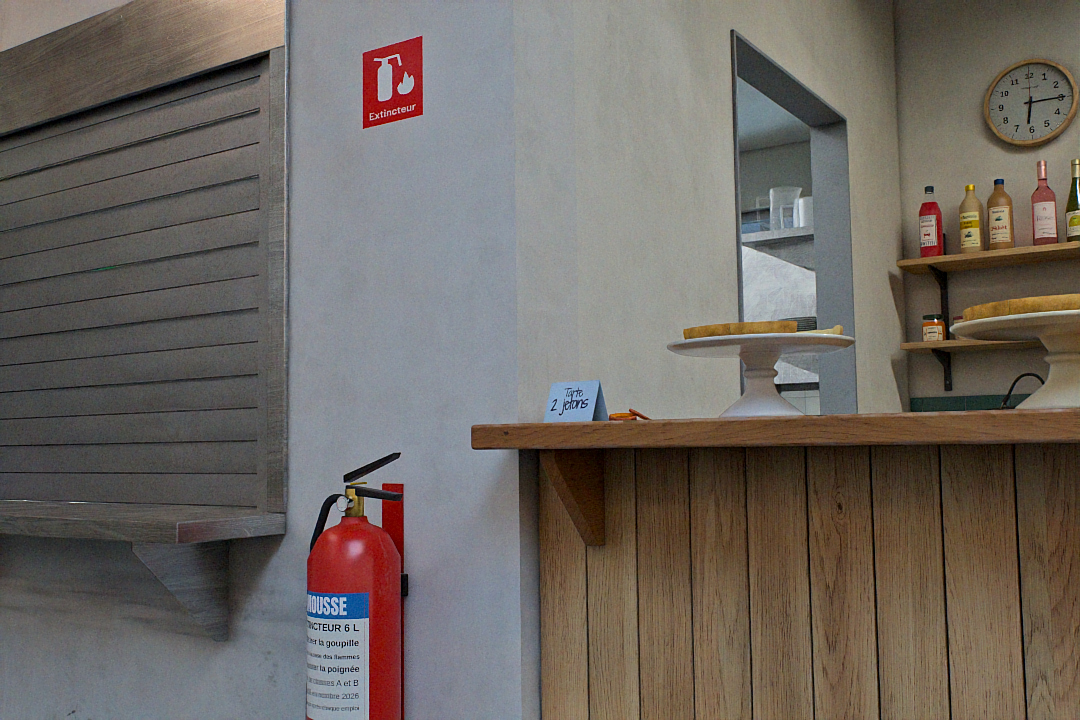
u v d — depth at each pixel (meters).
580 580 1.772
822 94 3.248
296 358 2.102
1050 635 1.378
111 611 2.379
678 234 2.356
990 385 3.740
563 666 1.780
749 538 1.612
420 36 1.970
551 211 1.923
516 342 1.810
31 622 2.546
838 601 1.532
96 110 2.561
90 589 2.426
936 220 3.726
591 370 2.010
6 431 2.776
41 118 2.623
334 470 2.027
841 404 3.357
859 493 1.525
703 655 1.642
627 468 1.735
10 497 2.765
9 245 2.770
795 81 3.026
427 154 1.945
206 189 2.348
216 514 2.076
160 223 2.429
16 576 2.592
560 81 1.974
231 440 2.295
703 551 1.653
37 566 2.546
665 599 1.684
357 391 2.006
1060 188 3.652
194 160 2.362
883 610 1.496
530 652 1.792
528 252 1.854
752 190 6.322
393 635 1.807
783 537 1.583
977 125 3.815
